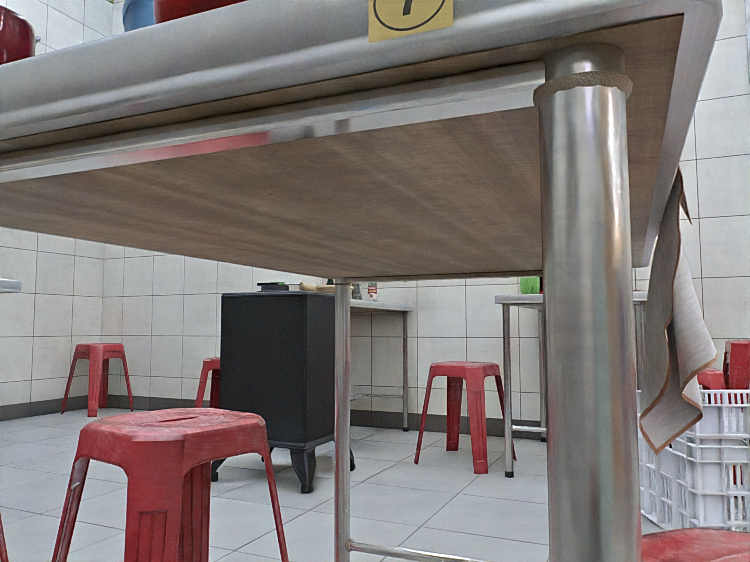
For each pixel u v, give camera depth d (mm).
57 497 2164
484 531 1794
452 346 3494
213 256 823
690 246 3013
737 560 427
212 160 351
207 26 249
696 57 220
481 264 936
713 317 2948
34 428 3662
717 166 2988
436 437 3328
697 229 3005
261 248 741
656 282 620
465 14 206
